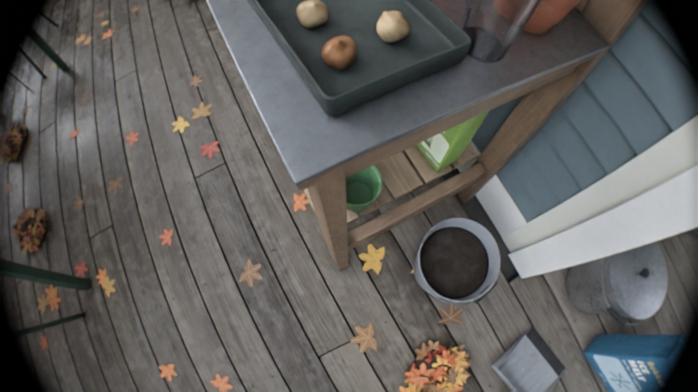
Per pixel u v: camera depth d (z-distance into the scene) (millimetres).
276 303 1102
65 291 1084
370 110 349
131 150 1298
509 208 1047
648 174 494
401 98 355
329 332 1072
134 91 1409
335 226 570
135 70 1456
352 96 325
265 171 1261
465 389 1000
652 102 432
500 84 365
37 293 1072
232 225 1191
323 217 509
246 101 1370
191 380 1001
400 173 946
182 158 1282
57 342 1008
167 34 1537
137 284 1109
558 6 330
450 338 1062
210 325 1070
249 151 1290
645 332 1029
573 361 1014
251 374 1018
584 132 618
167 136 1318
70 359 990
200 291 1125
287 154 332
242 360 1033
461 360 989
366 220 1200
